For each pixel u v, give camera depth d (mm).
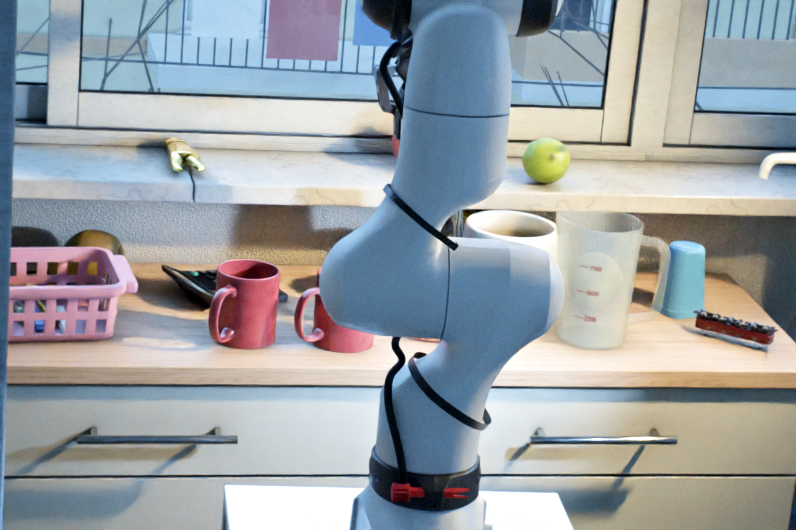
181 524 2917
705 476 3044
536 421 2965
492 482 2983
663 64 3331
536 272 2340
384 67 2350
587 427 2983
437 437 2371
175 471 2890
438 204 2299
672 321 3152
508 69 2307
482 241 2361
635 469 3018
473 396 2370
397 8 2323
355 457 2932
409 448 2379
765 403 3022
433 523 2375
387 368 2888
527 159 3186
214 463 2897
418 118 2297
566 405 2966
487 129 2293
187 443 2839
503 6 2346
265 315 2903
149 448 2872
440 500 2374
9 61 1392
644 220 3331
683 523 3060
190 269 3187
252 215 3212
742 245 3376
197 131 3249
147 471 2883
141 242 3194
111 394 2838
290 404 2889
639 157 3373
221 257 3224
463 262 2330
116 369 2817
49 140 3192
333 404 2901
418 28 2309
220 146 3242
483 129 2290
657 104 3350
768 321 3186
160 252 3204
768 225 3373
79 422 2842
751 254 3384
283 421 2896
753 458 3047
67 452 2853
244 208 3206
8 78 1395
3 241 1429
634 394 2980
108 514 2892
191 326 2971
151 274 3153
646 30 3308
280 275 3196
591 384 2951
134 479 2883
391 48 2346
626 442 2958
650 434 3004
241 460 2903
